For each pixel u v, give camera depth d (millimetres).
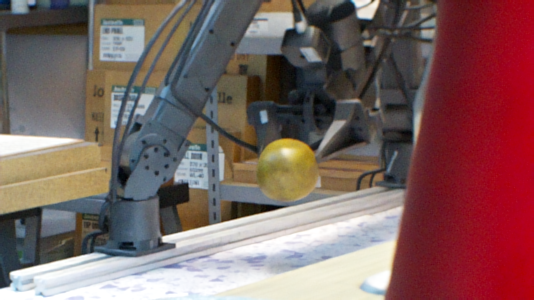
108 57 4666
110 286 1793
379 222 2136
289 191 1807
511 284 295
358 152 4322
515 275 294
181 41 4487
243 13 1848
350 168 3974
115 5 4638
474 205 299
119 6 4627
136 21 4588
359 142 1866
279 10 4131
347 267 912
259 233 2026
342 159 4140
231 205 4295
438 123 309
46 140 2477
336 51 1908
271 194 1820
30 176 2352
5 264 2494
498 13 296
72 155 2417
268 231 2040
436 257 306
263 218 2086
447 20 309
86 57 4899
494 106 297
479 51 300
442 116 308
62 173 2404
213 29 1842
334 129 1835
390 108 2253
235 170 4141
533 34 292
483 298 298
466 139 301
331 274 895
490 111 297
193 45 1844
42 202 2358
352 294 843
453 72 306
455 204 303
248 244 2007
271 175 1798
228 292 858
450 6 307
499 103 296
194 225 4379
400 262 319
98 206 4010
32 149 2384
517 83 294
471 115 301
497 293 296
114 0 4677
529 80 293
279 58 4360
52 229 4848
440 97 309
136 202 1851
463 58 303
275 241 2027
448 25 308
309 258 1912
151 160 1838
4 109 4584
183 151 1858
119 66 4644
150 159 1837
